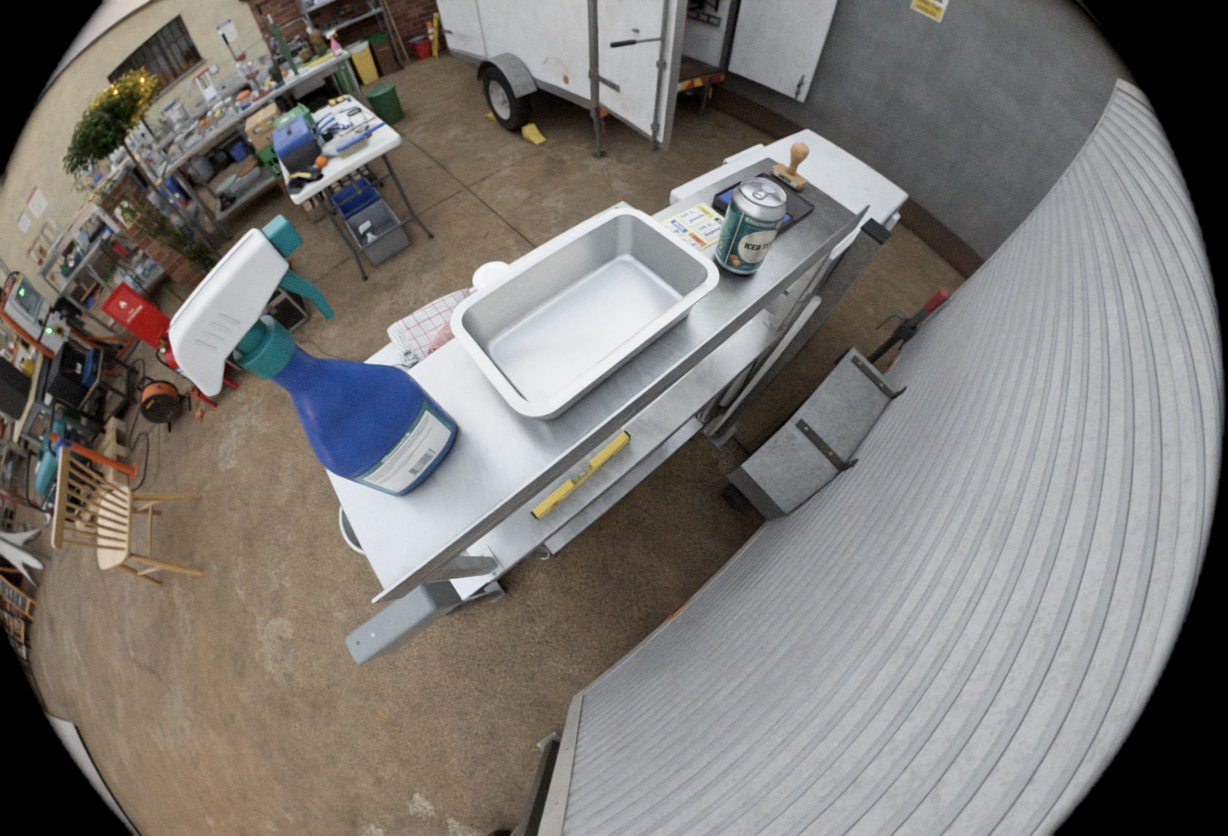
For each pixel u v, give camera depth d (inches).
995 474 12.80
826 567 21.91
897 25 50.97
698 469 60.90
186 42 69.83
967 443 17.27
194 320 4.78
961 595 9.78
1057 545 6.83
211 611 49.43
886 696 9.14
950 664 7.80
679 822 10.09
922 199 78.04
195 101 95.02
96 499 51.81
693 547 55.78
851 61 67.74
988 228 65.81
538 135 102.56
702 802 10.56
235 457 63.11
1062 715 2.81
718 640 25.60
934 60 50.37
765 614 23.32
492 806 39.07
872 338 70.92
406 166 101.84
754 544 41.09
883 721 8.20
